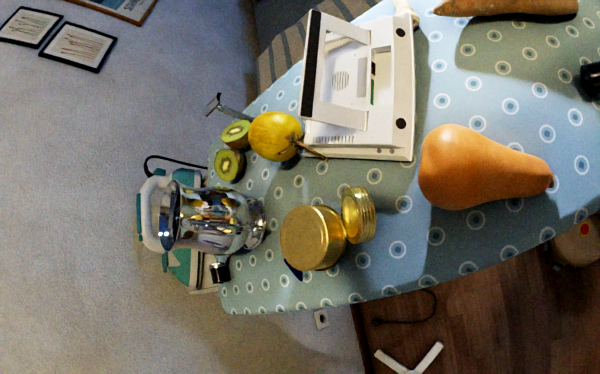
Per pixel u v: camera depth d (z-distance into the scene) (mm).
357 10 746
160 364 417
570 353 382
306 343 798
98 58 553
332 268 263
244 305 353
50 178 370
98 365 296
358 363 949
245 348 619
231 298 378
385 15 268
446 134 148
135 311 441
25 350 156
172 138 735
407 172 226
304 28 926
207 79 979
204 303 598
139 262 507
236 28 1376
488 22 174
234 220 294
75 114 465
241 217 303
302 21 950
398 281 212
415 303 947
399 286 211
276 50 1031
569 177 120
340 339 940
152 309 478
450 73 206
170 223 307
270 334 709
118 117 589
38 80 355
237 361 577
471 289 800
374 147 240
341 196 247
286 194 330
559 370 386
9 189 257
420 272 200
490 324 702
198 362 494
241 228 281
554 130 132
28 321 202
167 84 789
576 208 112
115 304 409
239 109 1073
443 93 210
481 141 138
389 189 236
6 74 238
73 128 454
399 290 211
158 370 404
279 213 333
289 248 255
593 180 101
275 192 345
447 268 185
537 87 142
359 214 206
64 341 259
